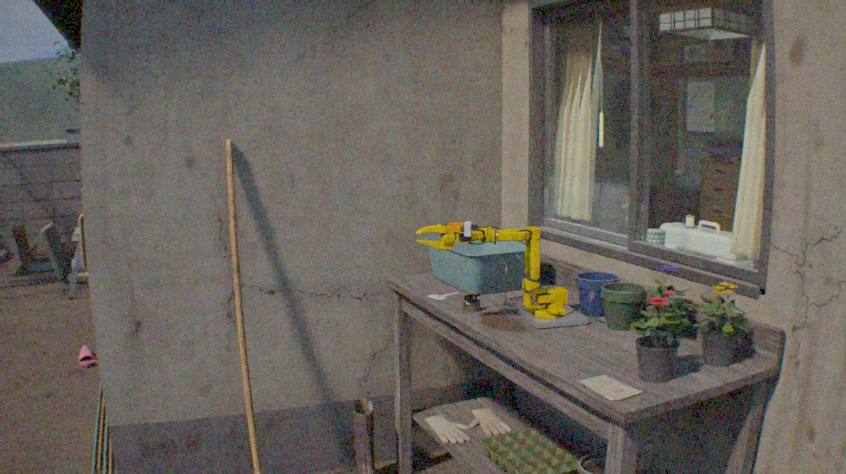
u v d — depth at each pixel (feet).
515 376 5.808
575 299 7.188
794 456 4.806
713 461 5.693
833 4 4.243
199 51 7.279
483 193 8.983
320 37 7.829
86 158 6.917
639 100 6.619
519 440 7.328
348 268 8.371
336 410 8.556
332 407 8.528
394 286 7.985
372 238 8.445
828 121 4.446
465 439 7.702
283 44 7.664
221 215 7.652
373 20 8.059
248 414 7.522
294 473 8.431
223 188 7.620
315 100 7.918
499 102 8.899
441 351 9.053
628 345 5.631
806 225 4.725
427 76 8.444
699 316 5.742
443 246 6.040
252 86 7.591
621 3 6.850
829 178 4.487
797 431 4.795
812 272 4.685
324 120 7.997
